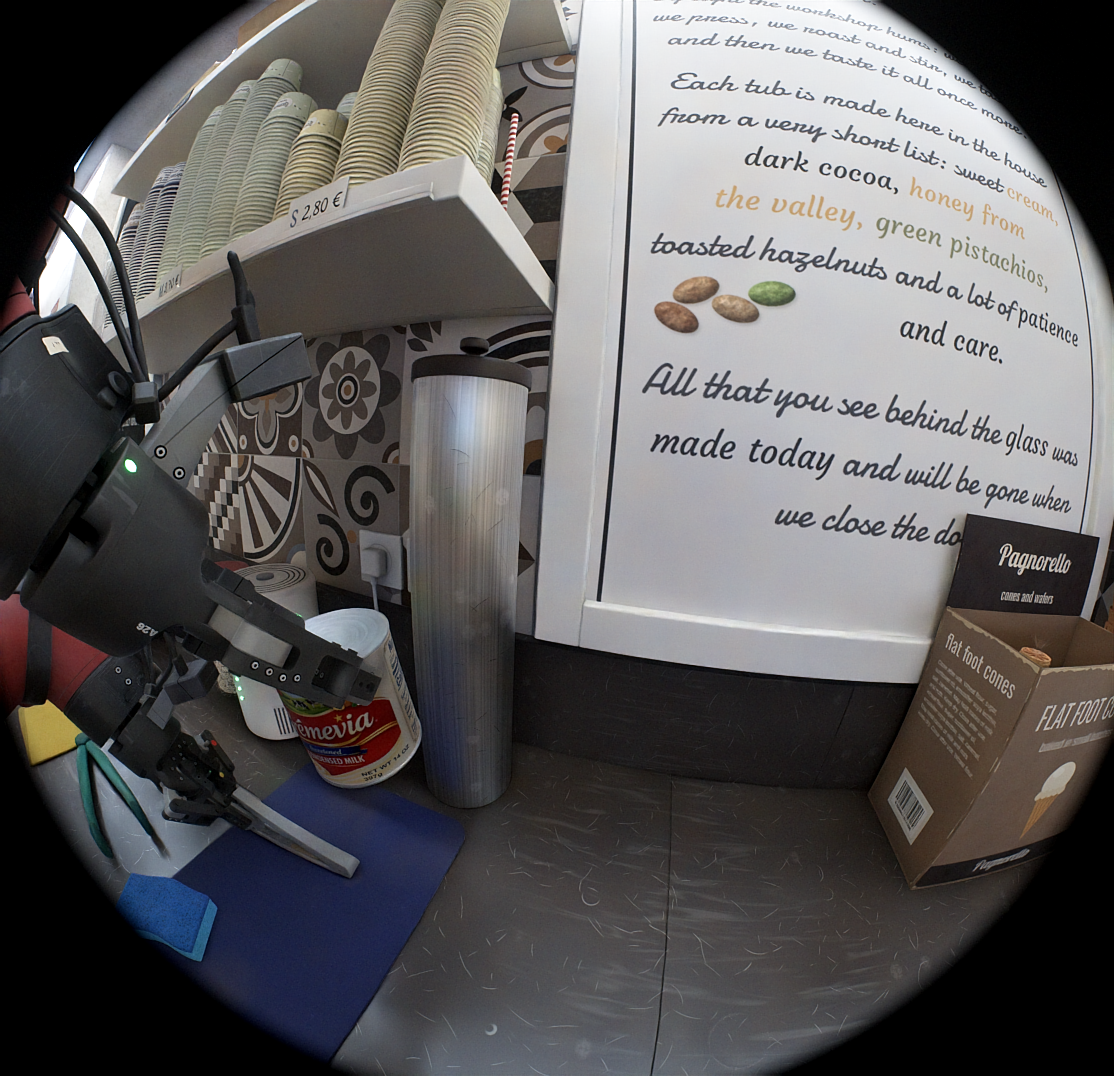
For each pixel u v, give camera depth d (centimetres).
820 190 31.6
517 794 41.8
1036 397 27.4
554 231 41.2
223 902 18.7
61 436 5.6
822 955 19.0
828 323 34.4
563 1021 16.3
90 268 7.1
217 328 41.9
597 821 38.4
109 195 65.0
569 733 48.8
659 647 43.1
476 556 33.5
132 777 26.5
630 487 42.8
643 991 18.9
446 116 21.9
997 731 20.6
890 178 28.5
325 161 26.8
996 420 29.9
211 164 29.4
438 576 33.4
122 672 21.9
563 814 39.3
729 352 37.8
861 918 21.4
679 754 45.3
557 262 41.7
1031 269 24.2
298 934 19.1
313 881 24.9
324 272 29.9
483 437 31.8
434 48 20.4
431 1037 13.6
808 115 29.5
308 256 26.4
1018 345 27.3
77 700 16.7
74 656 17.7
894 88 24.4
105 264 75.7
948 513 33.4
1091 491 25.5
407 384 49.2
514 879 30.2
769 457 38.4
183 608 9.8
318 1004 13.4
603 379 41.7
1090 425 24.4
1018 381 28.1
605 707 46.8
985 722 22.6
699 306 37.8
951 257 28.3
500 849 33.7
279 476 58.4
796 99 29.3
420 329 47.5
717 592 42.0
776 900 26.3
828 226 32.3
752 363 37.4
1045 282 23.7
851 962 17.1
